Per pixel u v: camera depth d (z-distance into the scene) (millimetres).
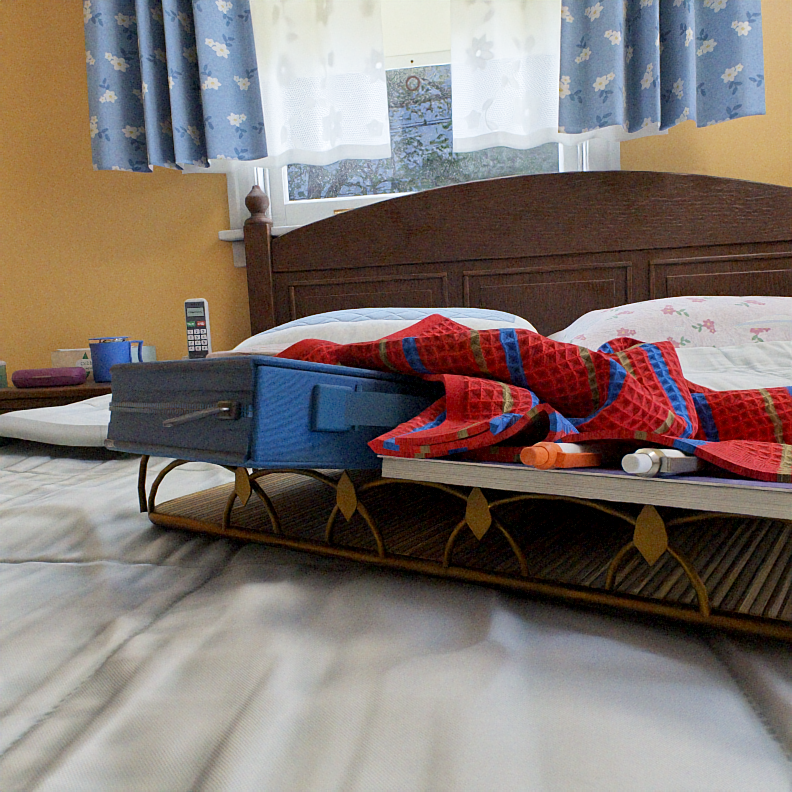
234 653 277
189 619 322
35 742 235
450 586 346
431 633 285
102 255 1979
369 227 1820
